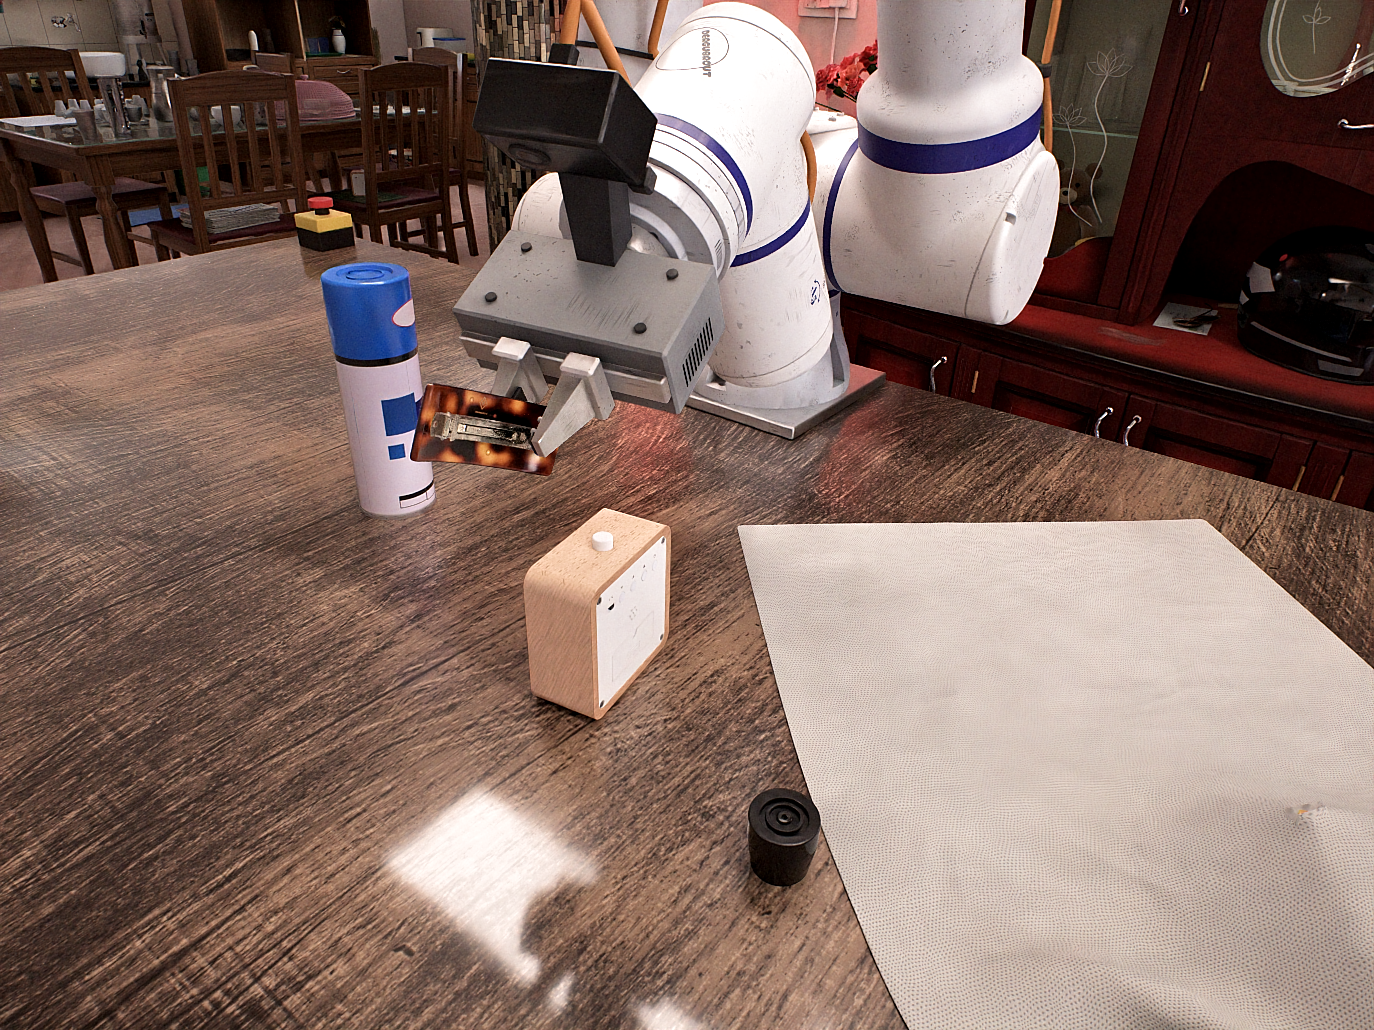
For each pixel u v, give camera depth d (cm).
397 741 56.1
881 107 76.8
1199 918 45.8
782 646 65.3
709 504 83.3
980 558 76.4
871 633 67.0
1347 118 165.9
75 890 46.3
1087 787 54.4
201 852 48.5
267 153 370.7
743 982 43.1
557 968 43.4
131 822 50.1
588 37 63.4
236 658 62.5
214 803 51.5
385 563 73.3
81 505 79.8
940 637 66.8
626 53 62.2
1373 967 39.4
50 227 522.1
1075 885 48.3
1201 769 55.2
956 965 44.0
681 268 45.6
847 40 224.7
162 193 408.9
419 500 79.7
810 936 45.3
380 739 56.2
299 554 74.0
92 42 561.8
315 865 48.1
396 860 48.5
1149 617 69.7
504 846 49.5
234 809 51.1
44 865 47.5
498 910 46.1
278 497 82.1
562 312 45.1
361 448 76.1
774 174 53.1
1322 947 41.5
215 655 62.7
